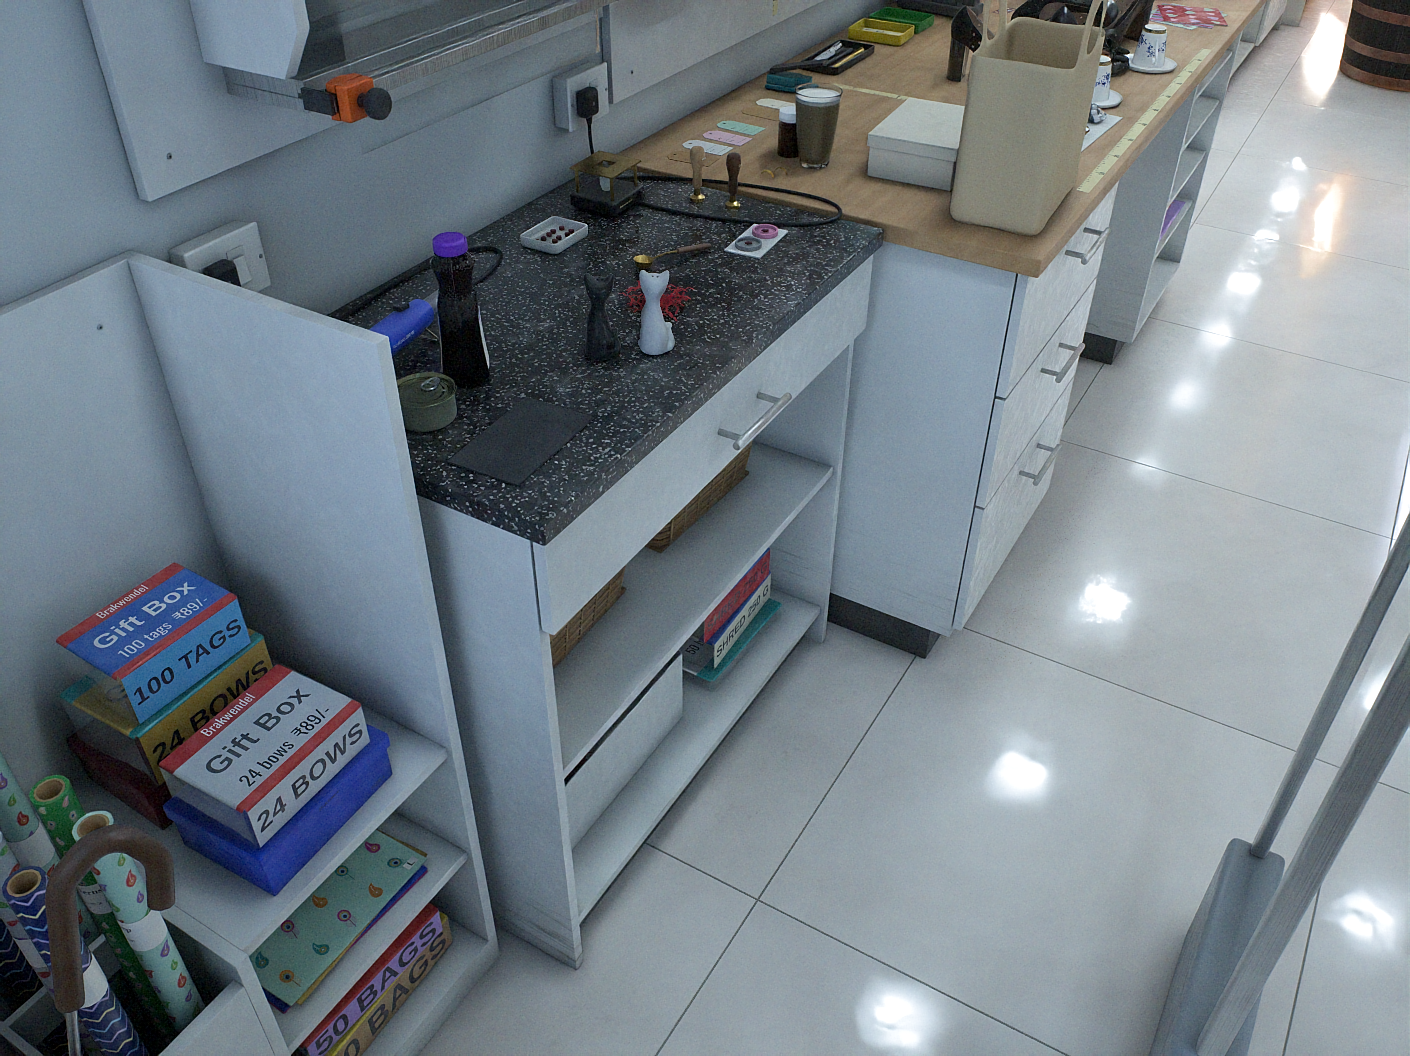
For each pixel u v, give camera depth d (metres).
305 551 1.448
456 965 1.764
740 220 1.871
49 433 1.296
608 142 2.085
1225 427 3.053
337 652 1.547
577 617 1.718
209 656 1.390
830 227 1.862
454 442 1.376
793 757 2.168
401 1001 1.704
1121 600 2.514
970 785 2.116
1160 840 2.020
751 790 2.106
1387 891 1.936
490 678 1.491
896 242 1.884
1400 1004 1.775
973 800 2.089
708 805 2.080
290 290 1.559
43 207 1.226
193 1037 1.255
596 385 1.479
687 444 1.515
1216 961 1.550
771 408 1.622
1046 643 2.409
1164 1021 1.655
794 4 2.475
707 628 2.101
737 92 2.390
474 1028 1.748
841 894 1.935
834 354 1.874
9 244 1.207
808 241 1.820
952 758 2.166
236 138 1.384
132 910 1.167
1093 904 1.919
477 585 1.394
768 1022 1.757
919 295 1.937
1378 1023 1.751
